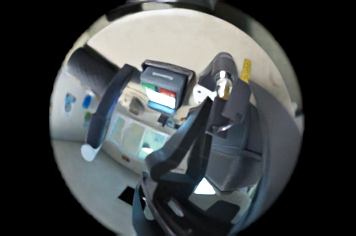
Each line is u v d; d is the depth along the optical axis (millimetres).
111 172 1254
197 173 57
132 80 204
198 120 56
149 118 2230
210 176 137
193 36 55
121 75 126
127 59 116
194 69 110
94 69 92
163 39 68
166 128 2219
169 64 111
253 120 99
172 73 118
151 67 118
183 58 95
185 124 59
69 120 657
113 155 1895
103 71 117
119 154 1932
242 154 88
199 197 1542
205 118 60
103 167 1197
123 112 2190
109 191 677
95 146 97
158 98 169
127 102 337
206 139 60
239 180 88
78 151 798
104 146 1903
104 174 1010
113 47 76
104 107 113
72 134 793
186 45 72
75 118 905
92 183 509
